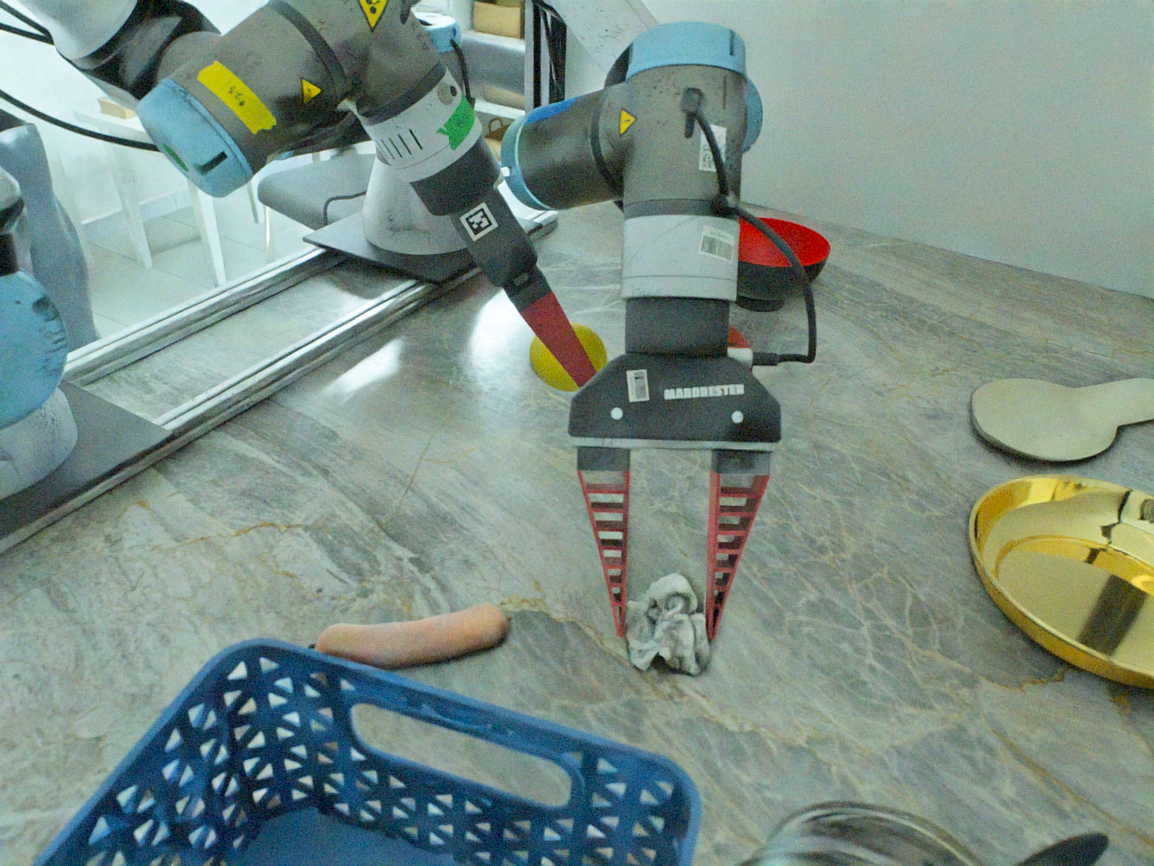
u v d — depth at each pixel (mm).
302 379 728
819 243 866
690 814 302
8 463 545
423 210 859
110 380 714
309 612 519
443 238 874
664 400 464
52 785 422
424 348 778
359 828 405
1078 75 867
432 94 514
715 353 459
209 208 2549
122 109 2490
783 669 500
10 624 502
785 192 1079
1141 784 449
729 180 450
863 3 933
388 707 351
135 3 490
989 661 511
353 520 588
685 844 292
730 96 444
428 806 380
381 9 482
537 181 526
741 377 463
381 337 791
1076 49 857
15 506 545
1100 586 564
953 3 891
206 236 2584
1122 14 826
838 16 952
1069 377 785
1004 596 505
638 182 453
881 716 476
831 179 1042
